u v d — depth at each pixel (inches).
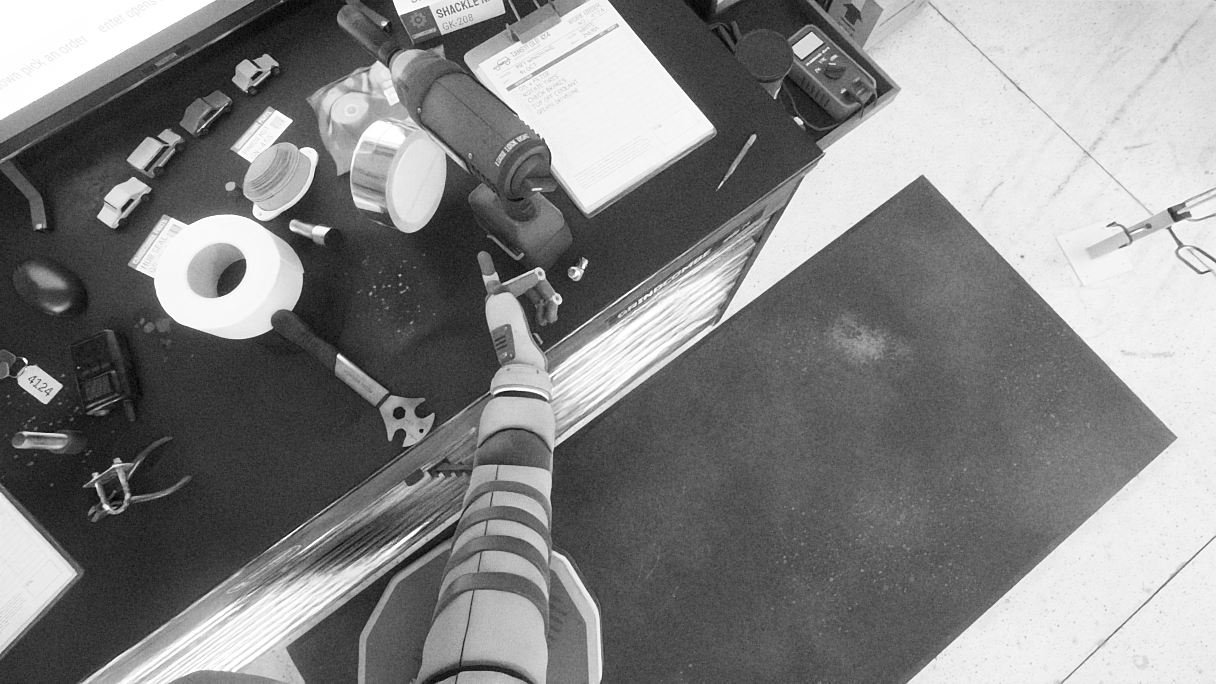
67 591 25.39
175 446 26.90
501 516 16.18
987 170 76.80
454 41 32.02
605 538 65.84
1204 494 67.12
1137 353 71.01
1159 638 63.57
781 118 30.89
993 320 71.78
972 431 68.61
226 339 28.09
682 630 63.60
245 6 29.06
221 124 30.83
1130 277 73.30
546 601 14.61
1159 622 63.94
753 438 68.44
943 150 77.49
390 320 28.30
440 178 28.96
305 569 35.99
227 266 28.85
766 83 33.37
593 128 30.07
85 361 26.76
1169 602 64.42
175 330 28.19
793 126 30.78
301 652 63.11
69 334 28.15
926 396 69.59
